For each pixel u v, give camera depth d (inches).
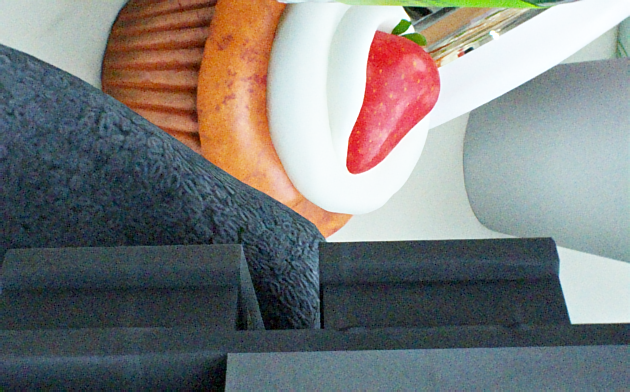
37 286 7.12
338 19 15.82
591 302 26.38
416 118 16.22
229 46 15.62
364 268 7.08
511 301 6.94
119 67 16.76
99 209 10.25
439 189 22.42
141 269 7.09
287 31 15.64
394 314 6.87
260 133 15.68
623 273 27.25
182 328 6.55
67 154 10.21
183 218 10.20
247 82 15.59
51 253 7.22
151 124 10.51
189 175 10.30
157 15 16.63
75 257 7.19
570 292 25.76
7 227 10.29
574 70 22.42
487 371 6.24
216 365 6.41
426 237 22.24
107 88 16.83
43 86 10.33
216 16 15.73
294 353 6.38
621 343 6.38
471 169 22.76
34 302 7.03
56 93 10.31
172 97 16.05
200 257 7.16
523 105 22.38
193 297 7.03
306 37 15.58
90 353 6.41
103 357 6.40
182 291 7.08
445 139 22.45
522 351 6.35
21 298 7.06
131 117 10.42
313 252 10.44
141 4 16.95
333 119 15.76
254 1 15.76
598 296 26.57
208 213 10.23
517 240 7.22
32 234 10.31
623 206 21.33
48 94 10.31
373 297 6.99
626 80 21.64
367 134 15.96
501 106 22.60
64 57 16.50
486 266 7.08
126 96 16.60
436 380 6.19
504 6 11.59
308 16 15.64
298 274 10.29
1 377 6.44
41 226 10.29
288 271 10.26
